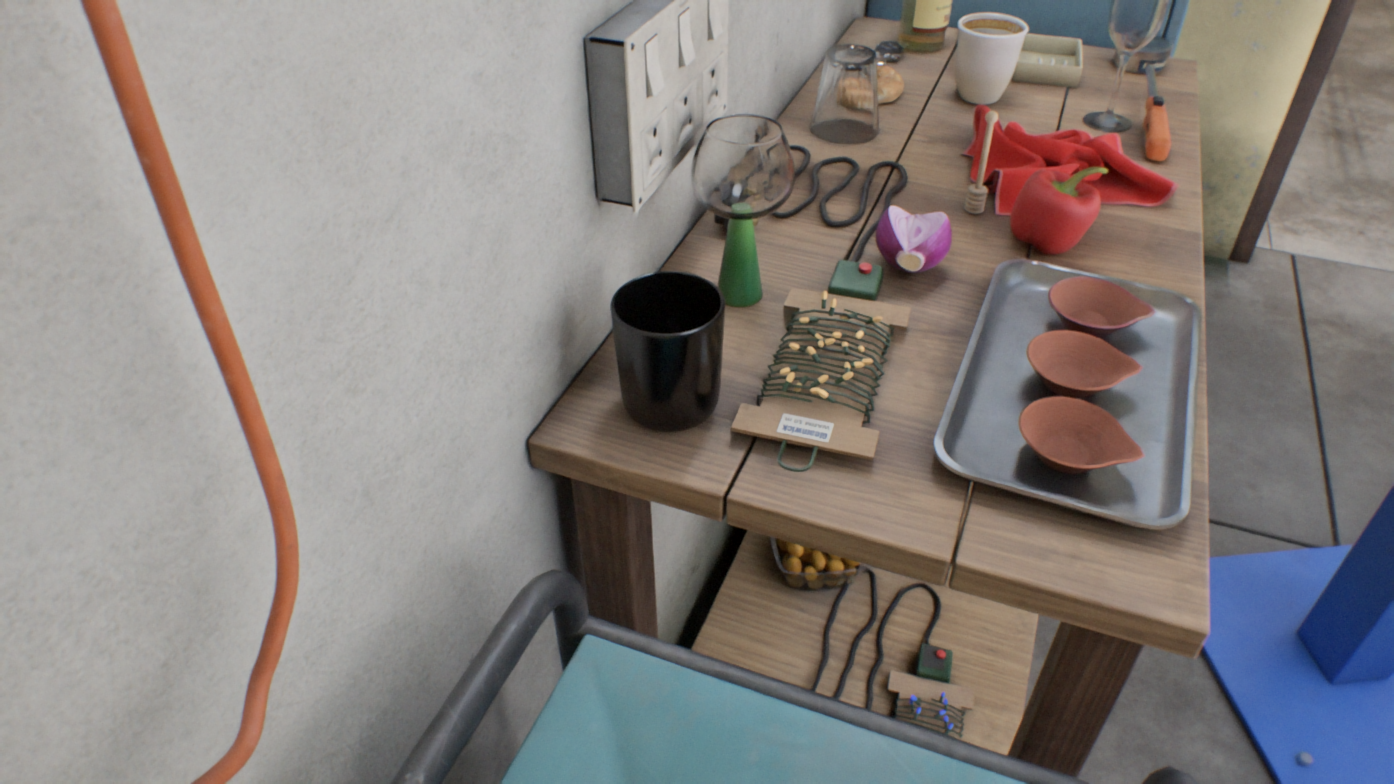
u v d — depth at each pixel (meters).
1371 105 3.128
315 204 0.469
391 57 0.496
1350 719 1.402
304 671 0.550
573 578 0.668
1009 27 1.203
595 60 0.689
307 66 0.442
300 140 0.450
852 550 0.680
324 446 0.520
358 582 0.581
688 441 0.743
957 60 1.203
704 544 1.371
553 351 0.760
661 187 0.893
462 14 0.544
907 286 0.905
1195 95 1.243
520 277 0.682
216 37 0.391
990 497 0.694
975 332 0.815
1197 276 0.914
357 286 0.515
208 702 0.480
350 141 0.482
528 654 0.858
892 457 0.727
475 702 0.563
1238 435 1.903
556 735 0.584
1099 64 1.325
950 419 0.731
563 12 0.650
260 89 0.419
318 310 0.490
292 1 0.424
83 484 0.381
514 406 0.720
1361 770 1.340
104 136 0.354
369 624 0.603
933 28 1.336
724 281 0.873
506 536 0.759
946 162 1.099
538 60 0.634
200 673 0.469
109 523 0.398
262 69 0.418
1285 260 2.398
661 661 0.625
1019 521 0.676
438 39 0.529
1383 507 1.323
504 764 0.865
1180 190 1.045
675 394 0.715
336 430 0.527
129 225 0.373
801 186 1.058
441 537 0.663
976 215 1.006
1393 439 1.888
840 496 0.697
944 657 1.267
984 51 1.163
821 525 0.677
